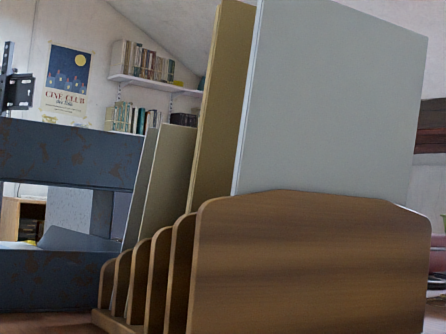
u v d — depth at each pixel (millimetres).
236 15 410
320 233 396
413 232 451
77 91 4352
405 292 447
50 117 4229
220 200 351
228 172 422
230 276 355
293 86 382
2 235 3920
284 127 381
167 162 418
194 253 345
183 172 427
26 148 463
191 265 371
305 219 388
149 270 389
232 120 419
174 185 425
